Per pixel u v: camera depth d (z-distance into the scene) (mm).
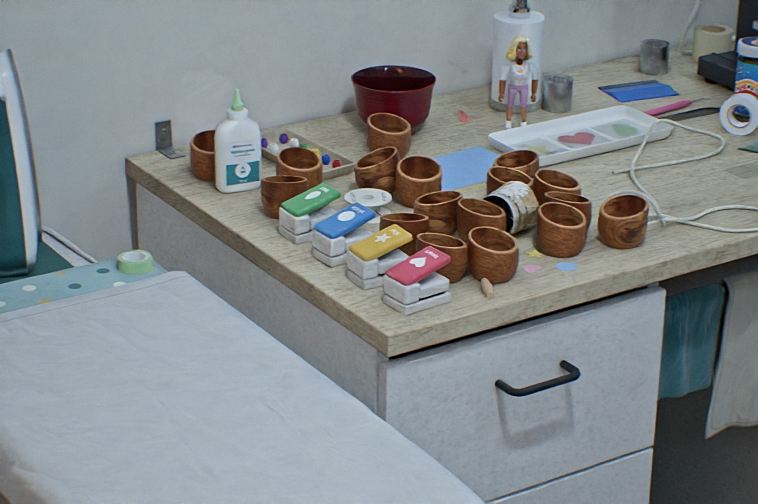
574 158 2586
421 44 2798
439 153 2608
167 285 2278
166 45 2561
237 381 2054
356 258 2190
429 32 2799
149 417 1977
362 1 2714
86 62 2504
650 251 2305
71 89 2505
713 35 2971
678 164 2582
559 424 2297
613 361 2311
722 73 2869
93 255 2612
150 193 2544
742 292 2472
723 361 2499
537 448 2290
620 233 2295
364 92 2624
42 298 2253
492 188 2389
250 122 2438
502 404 2232
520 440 2269
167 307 2224
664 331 2421
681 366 2454
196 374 2068
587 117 2721
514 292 2190
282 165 2432
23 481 1882
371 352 2128
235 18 2607
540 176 2410
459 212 2293
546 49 2935
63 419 1971
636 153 2606
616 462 2378
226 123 2431
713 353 2487
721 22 3124
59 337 2147
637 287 2316
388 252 2201
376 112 2628
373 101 2622
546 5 2905
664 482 3035
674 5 3053
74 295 2262
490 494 2273
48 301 2245
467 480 2243
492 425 2235
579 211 2300
